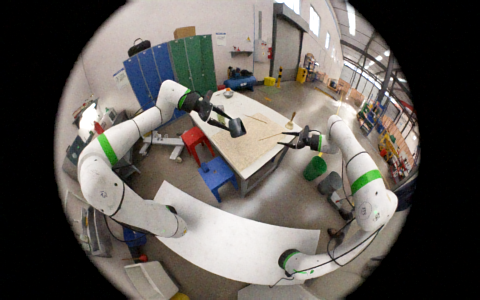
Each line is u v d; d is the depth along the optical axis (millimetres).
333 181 1022
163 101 354
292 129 796
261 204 1103
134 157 1554
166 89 324
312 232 425
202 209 580
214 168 921
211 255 391
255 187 1241
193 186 1255
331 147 411
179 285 347
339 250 148
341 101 3677
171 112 433
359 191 134
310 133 1834
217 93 1291
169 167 1429
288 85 3853
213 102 1115
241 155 646
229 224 524
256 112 952
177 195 629
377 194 70
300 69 4171
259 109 988
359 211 107
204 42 1306
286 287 220
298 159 1465
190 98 384
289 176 1303
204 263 350
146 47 751
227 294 354
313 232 423
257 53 2415
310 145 508
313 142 490
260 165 603
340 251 139
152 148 1691
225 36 1666
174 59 1245
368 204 85
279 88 3444
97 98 551
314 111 2439
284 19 1599
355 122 2357
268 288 294
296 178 1275
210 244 439
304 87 3990
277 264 331
